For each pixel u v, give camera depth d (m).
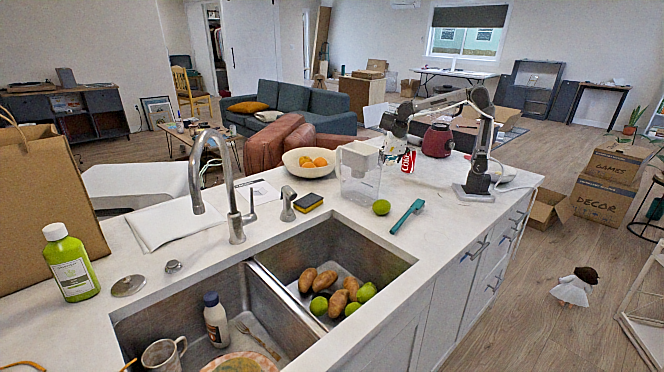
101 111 4.211
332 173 1.496
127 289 0.805
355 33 9.210
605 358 1.649
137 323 0.807
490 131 1.191
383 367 0.954
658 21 4.874
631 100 5.338
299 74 6.716
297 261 1.157
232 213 0.955
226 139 3.345
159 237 0.997
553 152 4.486
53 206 0.800
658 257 1.629
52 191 0.789
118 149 4.251
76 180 0.818
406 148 1.414
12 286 0.791
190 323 0.917
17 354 0.653
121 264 0.899
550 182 3.577
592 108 5.738
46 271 0.833
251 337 0.963
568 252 2.436
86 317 0.736
